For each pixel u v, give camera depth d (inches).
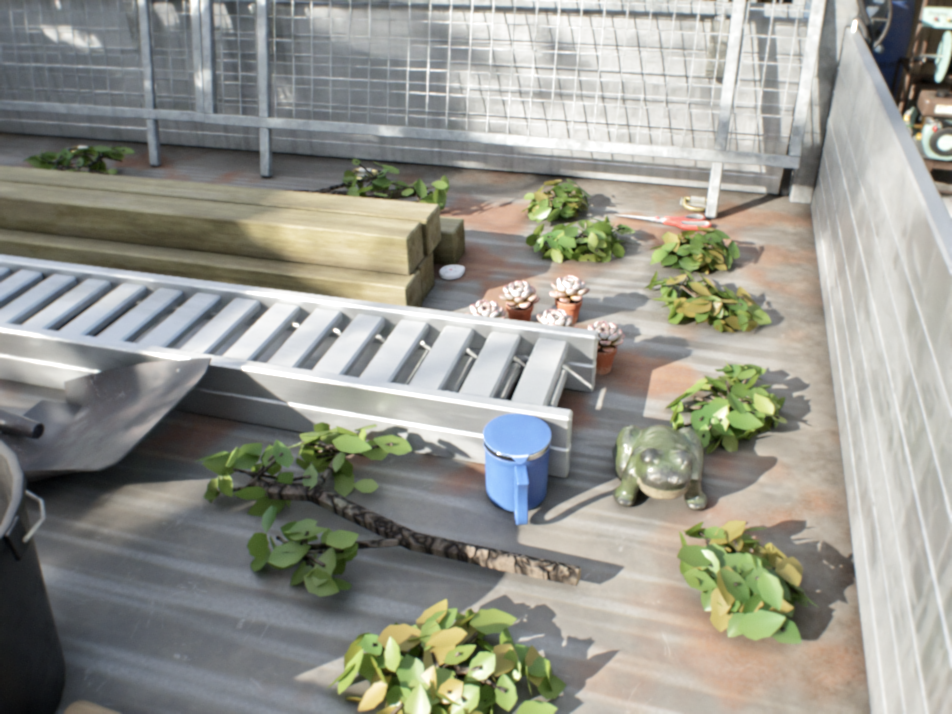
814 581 37.76
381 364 47.25
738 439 46.35
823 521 41.00
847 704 32.37
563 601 37.13
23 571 29.06
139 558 39.73
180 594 37.80
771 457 45.24
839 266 54.72
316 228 58.01
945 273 30.24
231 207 61.53
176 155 89.79
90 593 37.90
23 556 29.10
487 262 66.09
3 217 65.81
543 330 49.27
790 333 56.16
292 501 42.99
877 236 43.71
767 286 61.89
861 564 37.00
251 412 48.08
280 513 42.25
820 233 65.53
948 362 28.75
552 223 72.32
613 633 35.58
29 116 96.02
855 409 43.46
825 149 69.55
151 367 46.99
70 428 47.13
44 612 31.27
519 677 32.40
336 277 57.96
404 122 83.38
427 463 45.39
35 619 30.21
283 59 83.40
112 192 64.74
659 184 79.72
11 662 28.84
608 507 42.20
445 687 31.74
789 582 34.69
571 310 56.69
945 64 175.07
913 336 33.86
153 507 42.75
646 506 42.20
